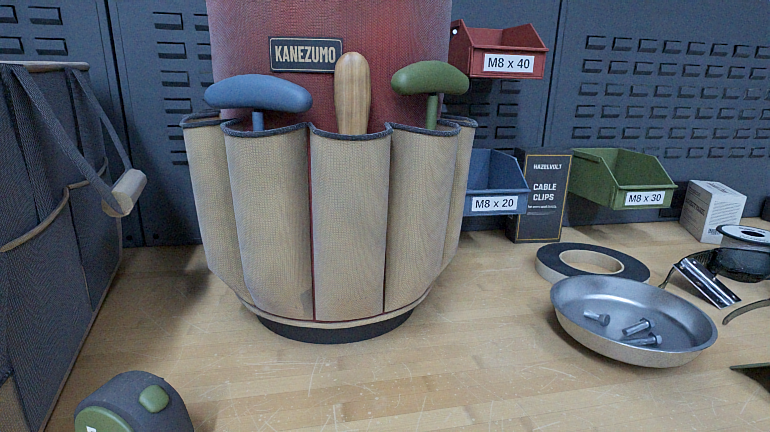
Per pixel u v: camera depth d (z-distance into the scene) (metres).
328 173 0.325
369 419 0.336
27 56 0.552
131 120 0.600
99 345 0.417
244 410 0.341
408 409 0.347
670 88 0.758
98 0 0.550
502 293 0.544
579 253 0.642
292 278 0.366
